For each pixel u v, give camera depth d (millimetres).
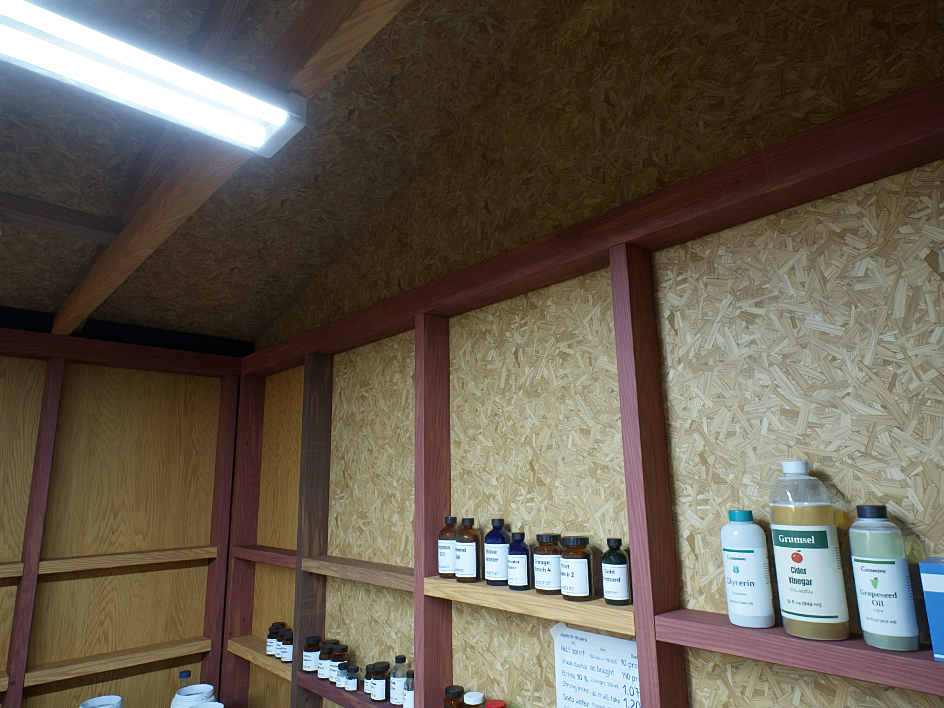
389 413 1759
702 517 1030
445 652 1422
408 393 1703
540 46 1484
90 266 1881
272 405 2355
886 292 873
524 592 1202
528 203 1444
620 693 1099
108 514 2093
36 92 1343
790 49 1023
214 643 2174
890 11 916
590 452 1218
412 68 1491
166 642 2138
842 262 921
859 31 945
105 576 2057
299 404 2187
